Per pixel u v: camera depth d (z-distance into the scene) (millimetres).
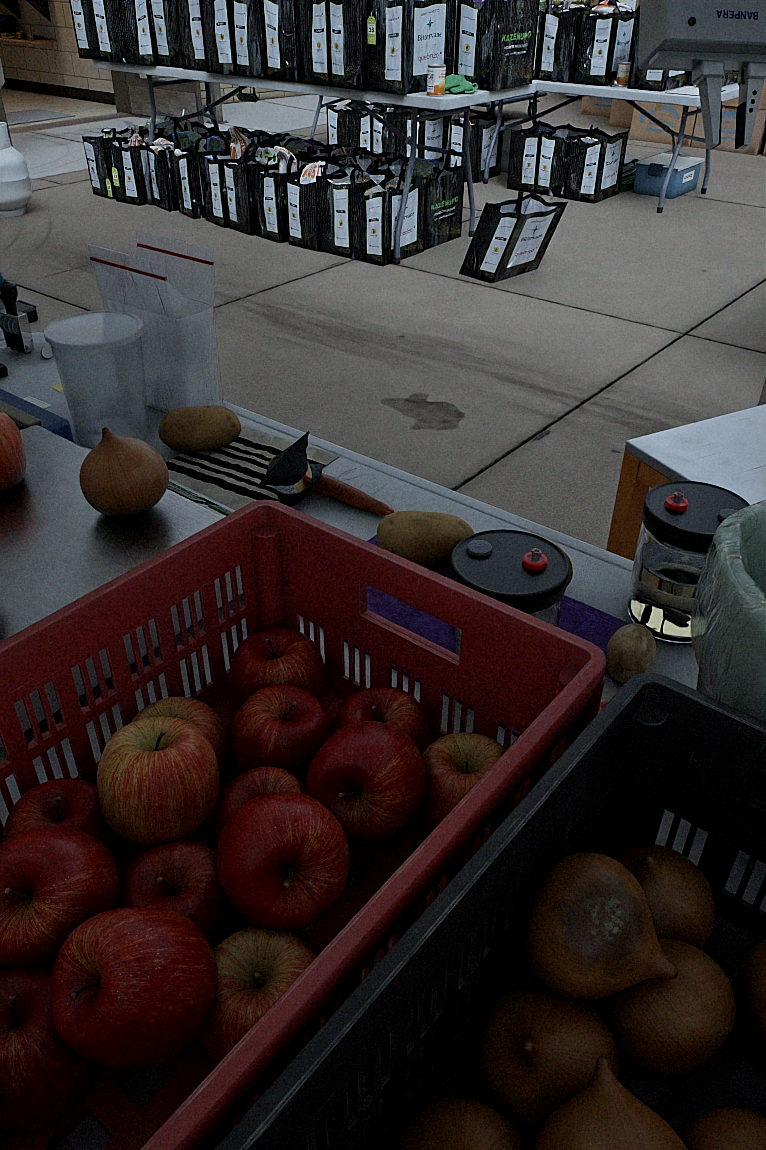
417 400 2992
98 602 580
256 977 461
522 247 3973
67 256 4358
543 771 514
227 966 472
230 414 1076
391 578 621
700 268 4226
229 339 3449
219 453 1097
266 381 3118
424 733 624
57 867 468
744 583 644
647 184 5434
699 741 512
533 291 3938
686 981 455
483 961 464
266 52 4126
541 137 5310
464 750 602
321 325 3578
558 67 5106
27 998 459
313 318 3645
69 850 478
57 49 8641
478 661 603
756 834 516
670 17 662
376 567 626
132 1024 413
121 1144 457
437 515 877
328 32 3851
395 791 537
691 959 466
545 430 2808
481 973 496
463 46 3853
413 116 3972
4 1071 428
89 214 5037
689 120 6699
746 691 551
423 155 5930
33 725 575
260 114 8021
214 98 7486
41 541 741
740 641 544
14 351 1378
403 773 544
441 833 426
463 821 432
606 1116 391
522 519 979
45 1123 452
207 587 661
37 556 723
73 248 4473
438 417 2884
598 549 931
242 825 492
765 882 528
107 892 488
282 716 631
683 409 2939
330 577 666
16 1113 436
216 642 693
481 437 2768
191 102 7389
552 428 2821
